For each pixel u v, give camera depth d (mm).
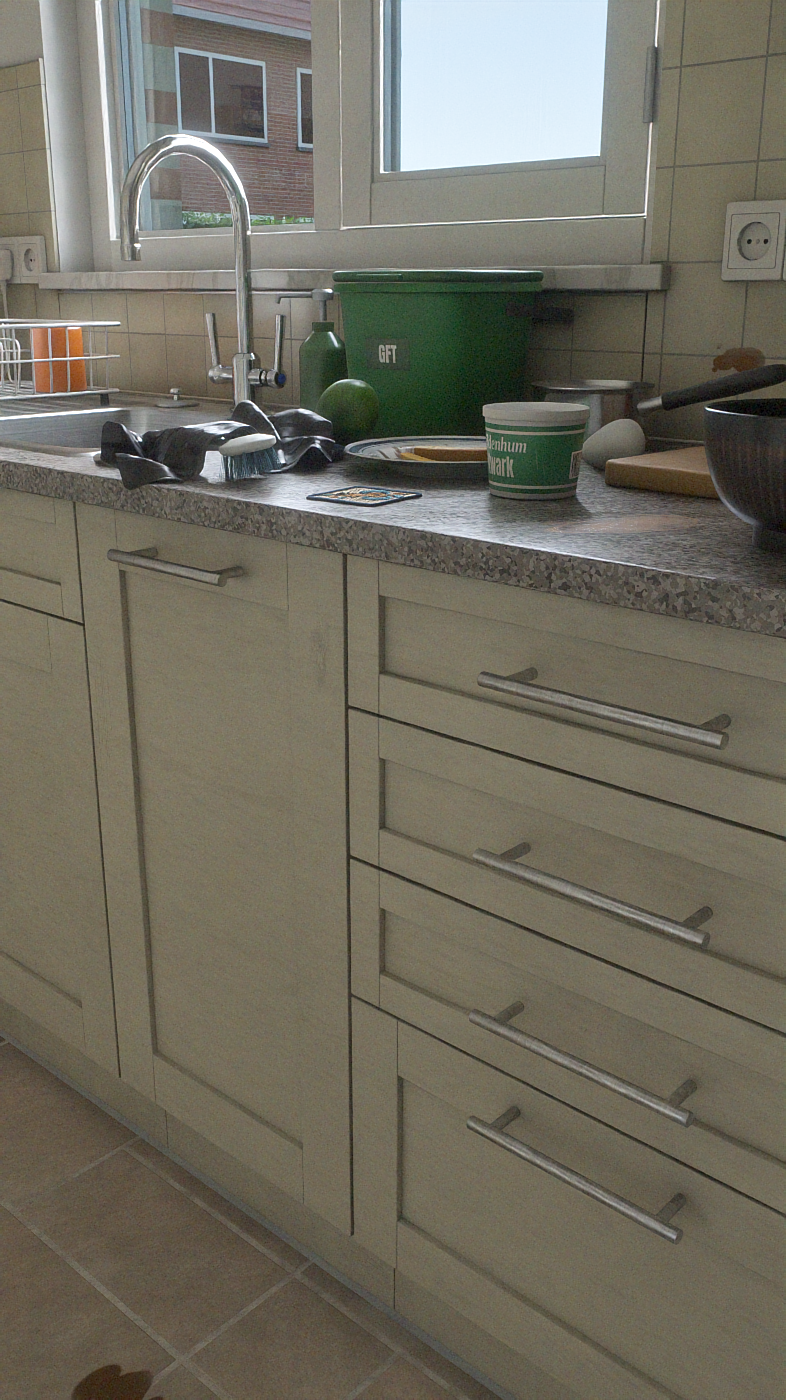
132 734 1341
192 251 2054
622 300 1454
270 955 1272
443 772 1032
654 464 1115
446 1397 1273
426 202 1708
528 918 1005
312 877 1182
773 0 1260
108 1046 1534
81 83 2147
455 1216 1168
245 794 1237
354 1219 1266
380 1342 1339
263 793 1216
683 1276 992
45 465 1271
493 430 1058
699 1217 957
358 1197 1252
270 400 1898
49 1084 1773
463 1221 1162
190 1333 1351
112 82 2131
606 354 1485
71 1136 1665
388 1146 1199
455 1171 1153
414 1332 1347
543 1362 1120
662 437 1460
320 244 1859
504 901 1019
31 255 2226
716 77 1318
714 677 847
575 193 1550
